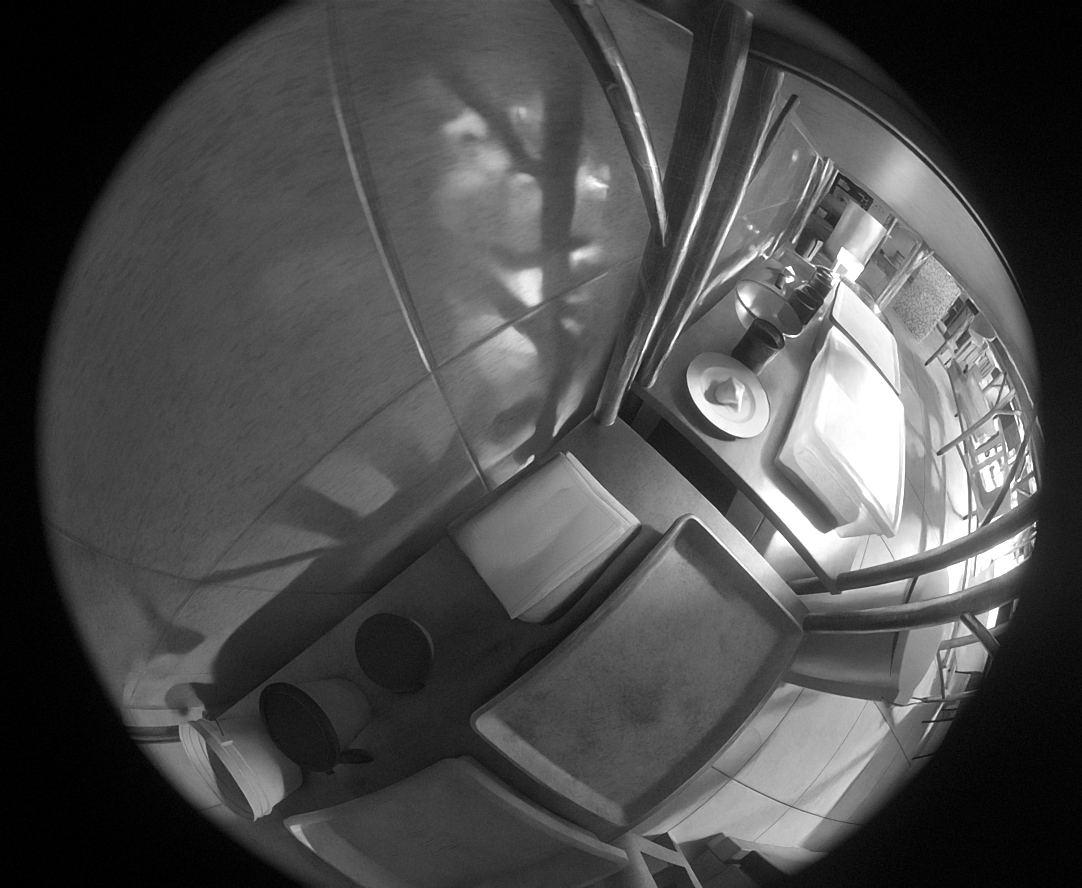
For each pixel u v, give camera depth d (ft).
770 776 0.932
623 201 0.790
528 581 1.204
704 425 1.644
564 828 0.526
